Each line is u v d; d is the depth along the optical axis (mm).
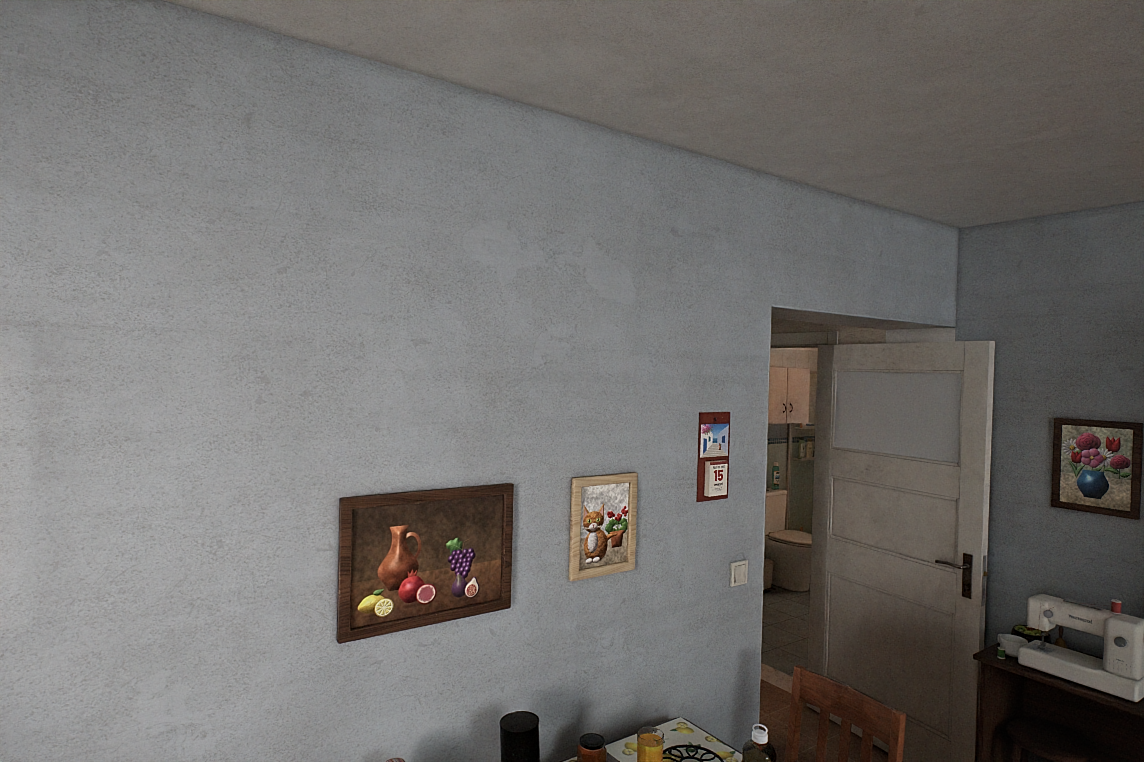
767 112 1869
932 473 3162
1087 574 2814
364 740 1646
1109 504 2751
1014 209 2859
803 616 5243
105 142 1317
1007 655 2760
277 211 1499
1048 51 1484
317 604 1572
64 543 1297
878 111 1843
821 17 1367
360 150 1600
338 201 1574
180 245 1394
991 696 2794
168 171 1378
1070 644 2860
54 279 1277
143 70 1349
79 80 1291
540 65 1615
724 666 2381
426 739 1739
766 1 1313
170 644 1404
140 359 1360
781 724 3614
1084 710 2789
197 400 1420
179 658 1414
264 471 1499
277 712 1529
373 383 1634
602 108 1870
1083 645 2823
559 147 1922
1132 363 2700
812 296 2610
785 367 6050
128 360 1348
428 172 1699
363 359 1618
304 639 1558
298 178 1522
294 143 1515
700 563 2297
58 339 1283
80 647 1316
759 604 2481
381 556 1648
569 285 1955
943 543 3124
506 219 1830
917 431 3250
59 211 1279
